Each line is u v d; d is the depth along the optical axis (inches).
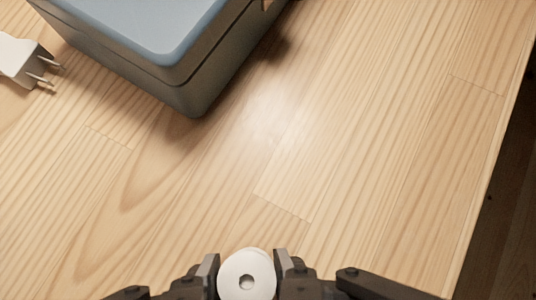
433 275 6.61
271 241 6.87
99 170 7.40
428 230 6.88
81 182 7.32
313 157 7.42
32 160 7.50
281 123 7.68
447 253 6.74
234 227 6.97
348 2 8.72
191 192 7.21
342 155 7.42
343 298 4.37
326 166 7.35
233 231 6.94
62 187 7.30
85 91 8.02
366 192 7.15
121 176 7.35
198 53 5.98
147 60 5.61
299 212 7.04
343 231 6.91
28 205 7.18
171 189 7.24
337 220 6.98
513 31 8.36
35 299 6.60
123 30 5.67
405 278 6.60
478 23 8.45
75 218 7.08
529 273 37.70
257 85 8.00
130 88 8.03
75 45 7.93
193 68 6.11
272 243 6.85
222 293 5.30
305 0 8.76
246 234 6.92
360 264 6.70
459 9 8.59
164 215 7.07
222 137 7.60
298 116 7.73
